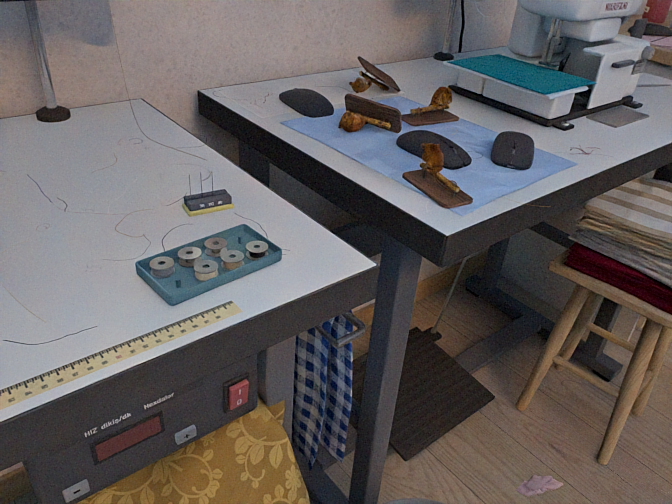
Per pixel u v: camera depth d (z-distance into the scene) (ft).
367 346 5.106
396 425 4.003
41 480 1.324
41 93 2.662
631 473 4.147
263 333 1.534
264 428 2.074
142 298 1.516
